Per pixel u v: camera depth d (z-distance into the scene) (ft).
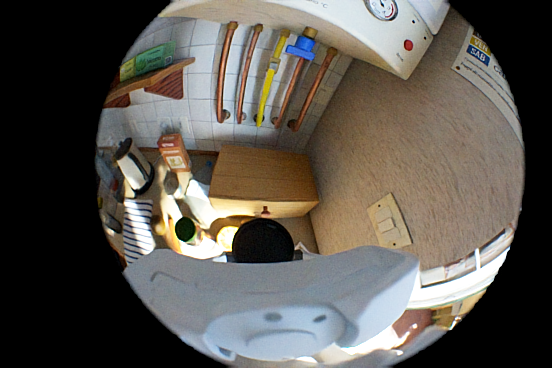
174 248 0.719
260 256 0.314
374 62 0.589
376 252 0.271
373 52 0.403
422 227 0.521
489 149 0.173
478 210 0.214
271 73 0.878
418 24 0.183
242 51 0.808
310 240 1.574
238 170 1.181
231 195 1.001
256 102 1.326
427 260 0.414
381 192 0.847
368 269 0.212
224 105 1.213
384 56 0.386
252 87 1.165
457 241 0.284
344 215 1.184
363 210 0.982
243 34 0.662
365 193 0.986
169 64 0.374
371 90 0.934
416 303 1.586
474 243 0.173
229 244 1.048
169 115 0.934
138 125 0.653
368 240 0.879
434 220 0.461
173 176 1.198
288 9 0.222
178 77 0.630
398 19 0.202
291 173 1.435
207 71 0.817
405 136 0.689
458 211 0.334
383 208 0.785
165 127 0.971
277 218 1.604
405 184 0.680
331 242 1.311
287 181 1.347
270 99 1.347
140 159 0.667
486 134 0.182
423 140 0.572
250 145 1.823
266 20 0.418
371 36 0.305
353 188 1.116
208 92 1.007
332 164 1.434
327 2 0.185
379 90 0.857
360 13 0.218
